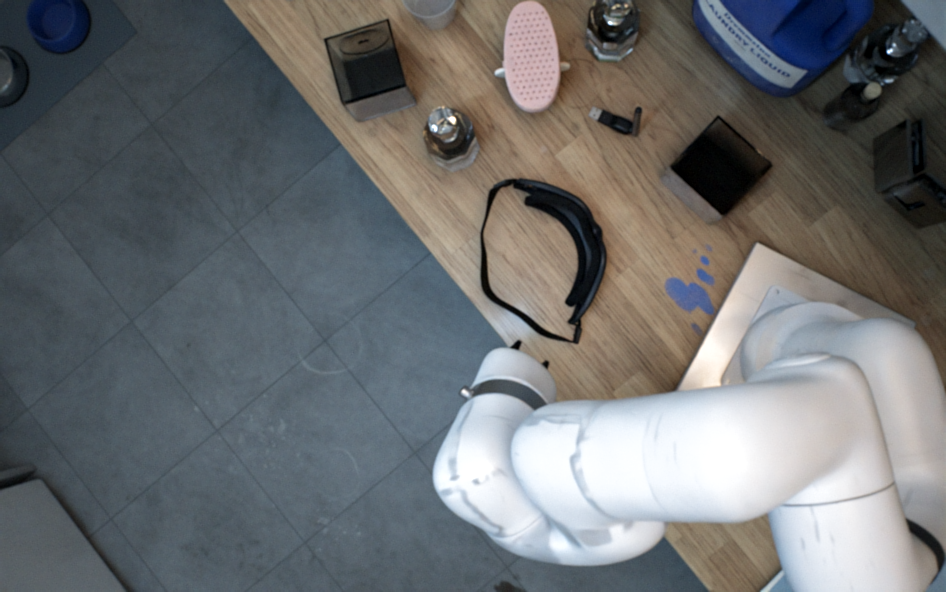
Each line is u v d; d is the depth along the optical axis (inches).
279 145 76.32
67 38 76.58
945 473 25.38
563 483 21.02
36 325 77.95
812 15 32.37
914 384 25.53
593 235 35.98
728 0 33.01
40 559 68.28
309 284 75.79
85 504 77.15
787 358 20.84
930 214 34.71
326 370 75.47
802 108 37.40
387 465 74.80
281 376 75.82
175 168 77.12
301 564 75.27
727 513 17.93
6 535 66.91
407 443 74.69
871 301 36.44
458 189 38.66
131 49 77.75
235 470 75.99
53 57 78.23
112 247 77.48
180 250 76.91
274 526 75.57
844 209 37.14
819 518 19.58
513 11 34.77
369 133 39.08
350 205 75.62
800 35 32.50
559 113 38.33
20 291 78.16
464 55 38.77
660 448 18.58
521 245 38.35
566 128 38.29
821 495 19.52
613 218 38.01
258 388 75.98
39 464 77.62
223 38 77.00
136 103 77.59
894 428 25.67
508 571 73.66
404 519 74.56
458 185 38.66
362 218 75.50
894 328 26.07
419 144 38.86
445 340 74.60
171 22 77.47
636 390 37.75
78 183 77.90
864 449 19.44
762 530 37.14
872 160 37.09
